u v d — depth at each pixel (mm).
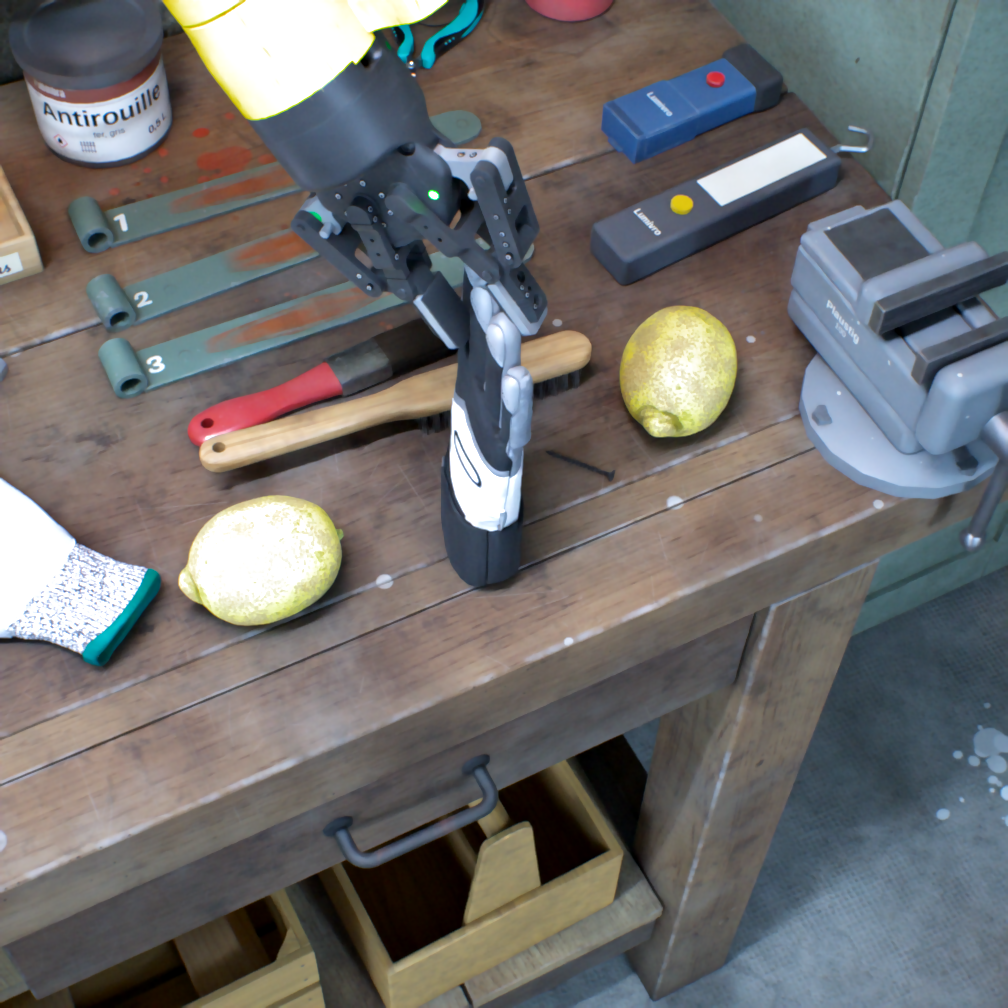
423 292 829
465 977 1502
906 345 1008
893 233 1051
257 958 1481
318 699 951
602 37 1313
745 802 1366
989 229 1369
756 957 1771
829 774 1903
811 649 1172
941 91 1187
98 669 959
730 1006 1738
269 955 1513
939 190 1272
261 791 934
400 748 977
